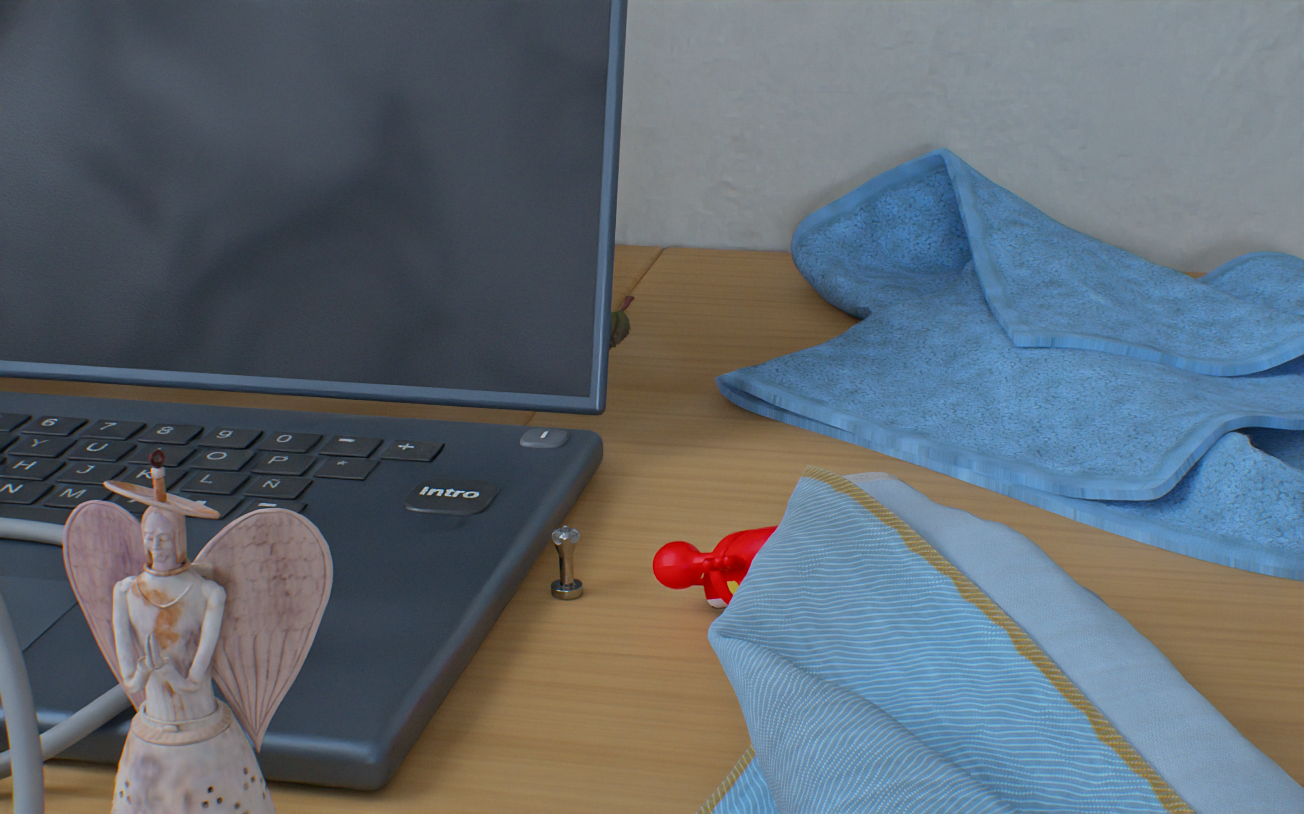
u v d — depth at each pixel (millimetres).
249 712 410
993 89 934
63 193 745
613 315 871
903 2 930
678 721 549
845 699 471
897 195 915
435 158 716
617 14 702
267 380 731
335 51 722
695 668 577
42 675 545
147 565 390
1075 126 931
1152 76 917
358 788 512
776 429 749
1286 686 562
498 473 672
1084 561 640
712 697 561
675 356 827
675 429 751
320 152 724
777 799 471
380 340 721
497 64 710
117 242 741
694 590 624
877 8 933
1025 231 852
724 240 984
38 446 697
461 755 533
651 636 595
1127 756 470
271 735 514
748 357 824
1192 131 921
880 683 498
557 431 703
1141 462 673
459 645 564
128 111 739
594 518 676
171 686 388
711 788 517
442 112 715
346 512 644
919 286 873
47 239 746
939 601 506
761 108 959
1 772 512
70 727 515
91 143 742
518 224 710
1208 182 927
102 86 740
